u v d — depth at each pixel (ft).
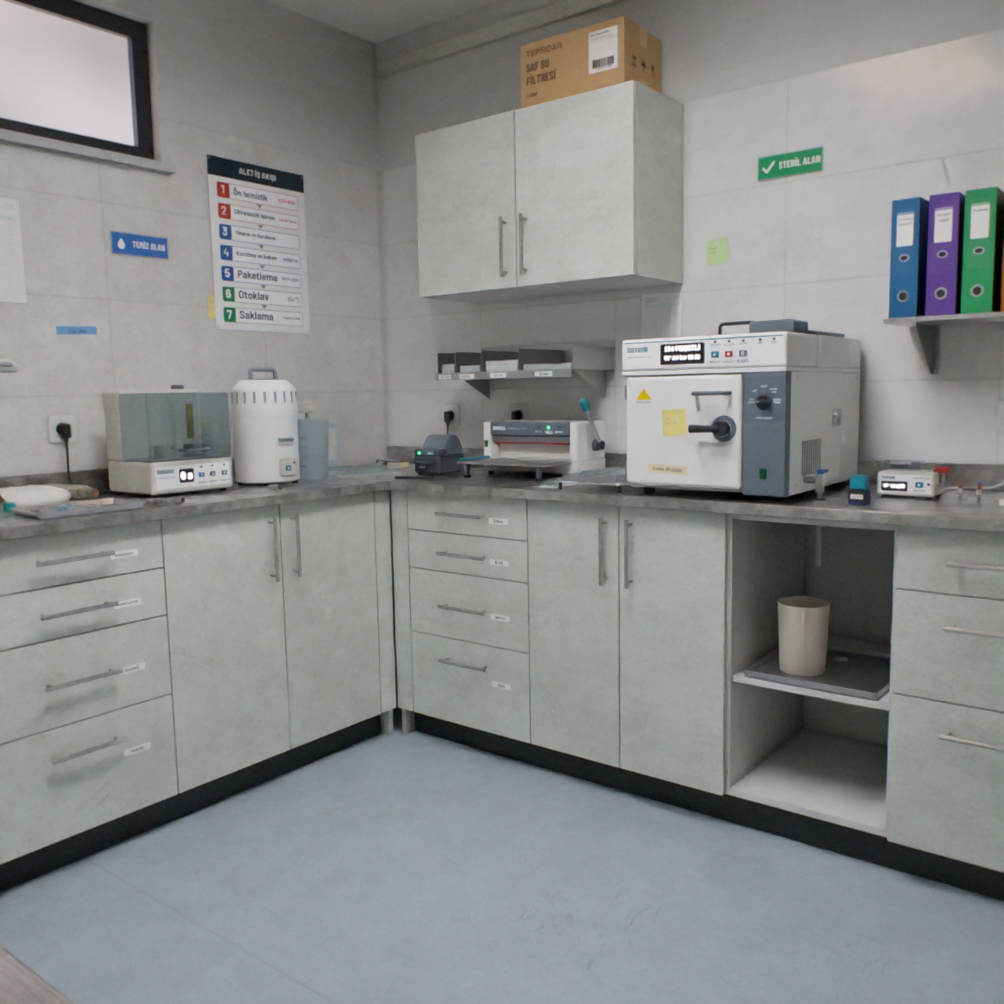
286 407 9.720
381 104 12.249
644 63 9.386
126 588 7.795
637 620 8.413
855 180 8.657
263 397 9.577
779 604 7.955
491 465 10.647
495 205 9.963
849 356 8.455
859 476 7.276
